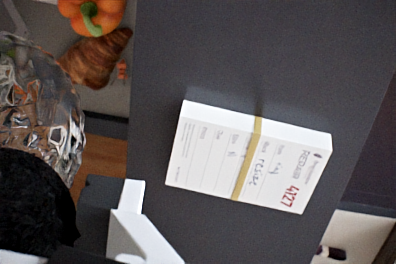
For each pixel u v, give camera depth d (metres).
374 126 1.012
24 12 0.745
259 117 0.534
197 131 0.523
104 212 0.123
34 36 0.770
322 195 0.593
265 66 0.497
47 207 0.122
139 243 0.111
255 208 0.618
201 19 0.474
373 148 0.962
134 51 0.504
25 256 0.090
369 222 0.875
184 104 0.527
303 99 0.515
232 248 0.670
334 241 0.914
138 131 0.566
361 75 0.490
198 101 0.532
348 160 0.557
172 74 0.515
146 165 0.595
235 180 0.559
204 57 0.499
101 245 0.127
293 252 0.662
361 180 0.895
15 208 0.116
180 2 0.466
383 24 0.454
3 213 0.114
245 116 0.532
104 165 2.152
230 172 0.553
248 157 0.536
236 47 0.488
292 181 0.550
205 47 0.492
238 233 0.650
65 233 0.126
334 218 0.877
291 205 0.573
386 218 0.864
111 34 0.727
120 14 0.652
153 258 0.107
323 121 0.529
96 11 0.638
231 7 0.463
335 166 0.564
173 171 0.561
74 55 0.727
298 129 0.533
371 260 0.937
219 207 0.624
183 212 0.637
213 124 0.516
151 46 0.498
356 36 0.465
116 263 0.092
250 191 0.567
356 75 0.491
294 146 0.521
